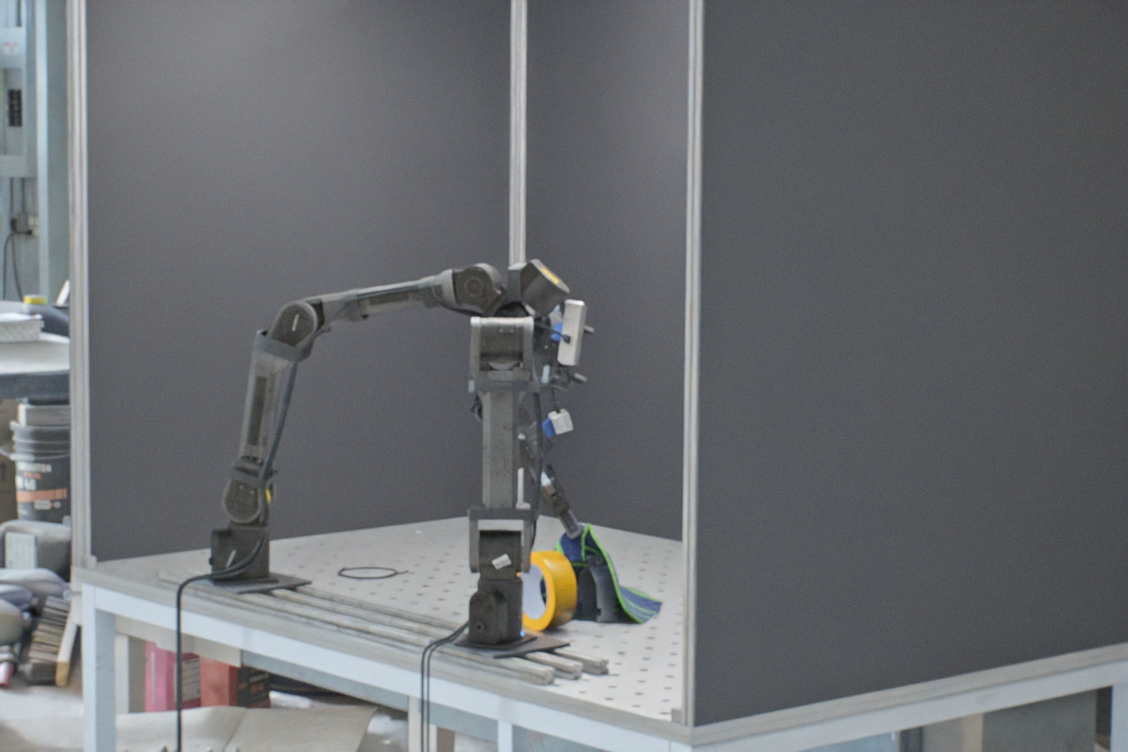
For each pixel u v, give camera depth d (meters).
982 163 3.783
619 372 4.986
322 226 4.885
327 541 4.877
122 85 4.604
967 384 3.802
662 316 4.893
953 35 3.724
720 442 3.514
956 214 3.758
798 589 3.627
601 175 4.988
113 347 4.636
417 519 5.076
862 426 3.677
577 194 5.039
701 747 3.562
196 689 7.059
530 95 5.118
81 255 4.564
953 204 3.753
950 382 3.780
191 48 4.682
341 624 4.102
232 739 6.287
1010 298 3.843
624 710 3.625
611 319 4.993
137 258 4.651
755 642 3.585
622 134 4.940
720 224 3.482
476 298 4.224
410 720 5.779
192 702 7.046
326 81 4.864
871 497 3.700
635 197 4.925
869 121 3.636
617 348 4.986
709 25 3.441
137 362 4.668
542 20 5.080
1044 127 3.858
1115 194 3.968
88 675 4.628
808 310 3.594
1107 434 4.003
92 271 4.598
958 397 3.793
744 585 3.563
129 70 4.610
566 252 5.072
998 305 3.829
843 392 3.649
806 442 3.613
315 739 6.210
